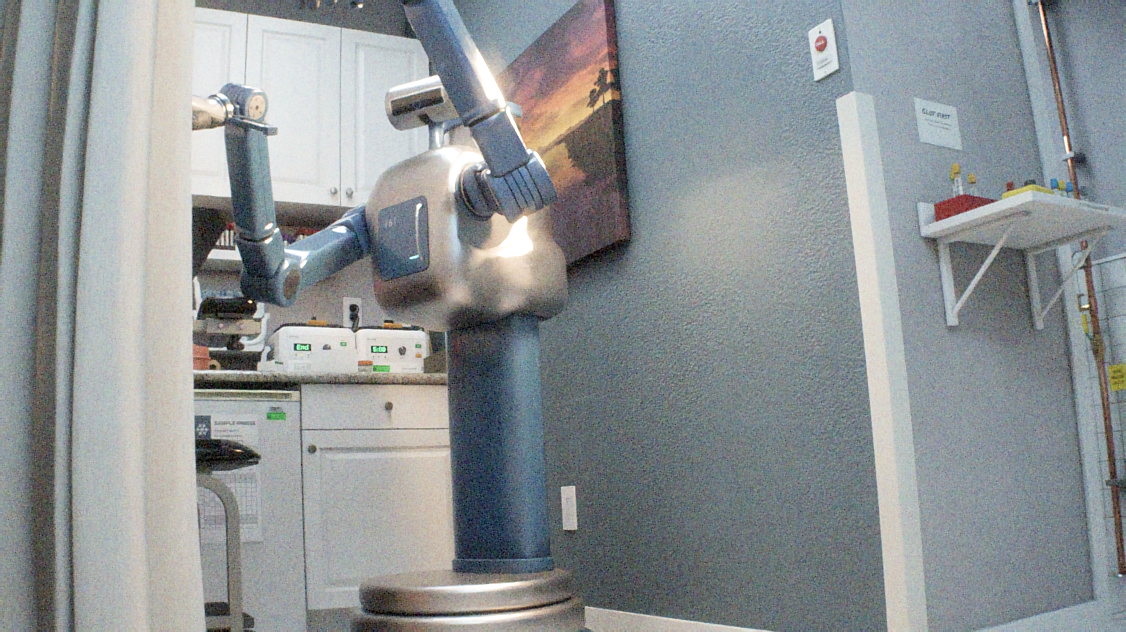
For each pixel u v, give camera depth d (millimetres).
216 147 3566
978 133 2101
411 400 3443
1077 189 3601
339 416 3309
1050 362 2084
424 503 3397
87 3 1084
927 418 1855
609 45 2724
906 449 1809
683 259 2428
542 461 2433
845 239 1935
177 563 1092
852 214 1915
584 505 2813
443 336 3821
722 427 2266
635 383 2601
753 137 2200
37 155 1068
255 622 3013
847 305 1924
